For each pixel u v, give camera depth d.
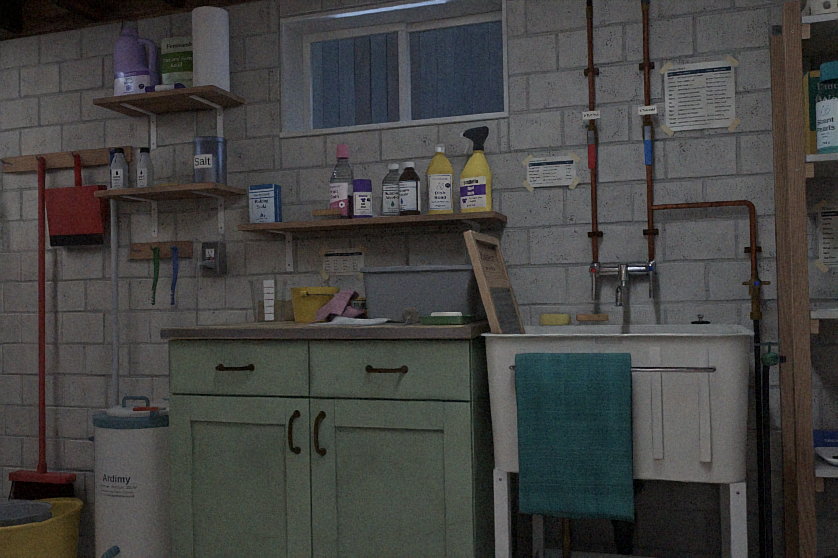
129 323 2.883
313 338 2.038
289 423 2.032
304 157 2.667
